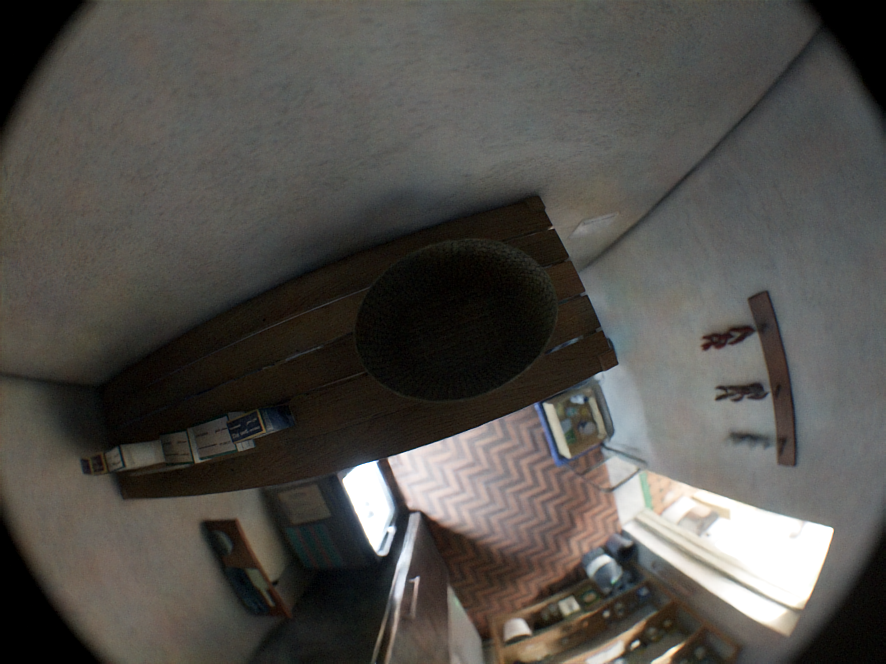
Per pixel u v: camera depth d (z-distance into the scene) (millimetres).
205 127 188
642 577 1567
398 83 254
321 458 503
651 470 1429
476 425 522
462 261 523
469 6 171
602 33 209
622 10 164
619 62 259
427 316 562
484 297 569
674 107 362
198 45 101
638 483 2034
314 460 502
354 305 570
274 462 497
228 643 398
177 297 426
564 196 669
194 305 485
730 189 553
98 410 470
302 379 537
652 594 1311
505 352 532
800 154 243
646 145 498
